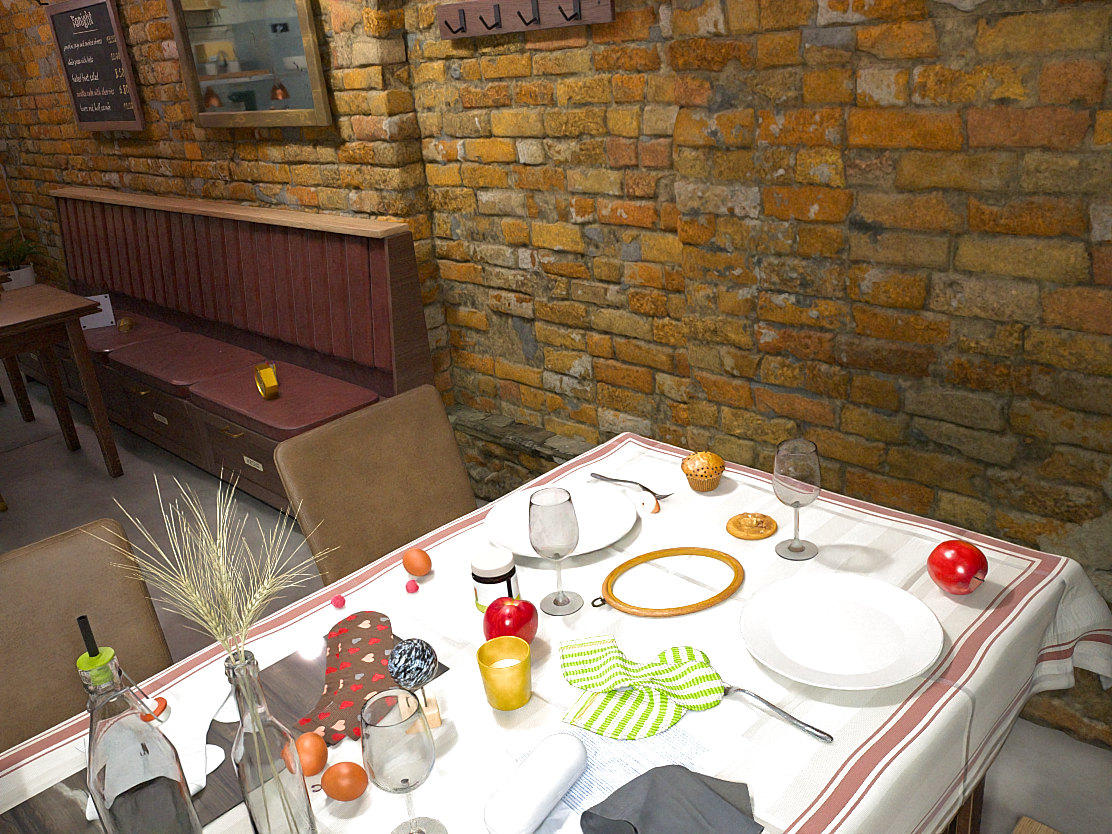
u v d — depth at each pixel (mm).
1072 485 1950
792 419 2402
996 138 1820
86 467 4130
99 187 5211
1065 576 1384
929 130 1904
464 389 3586
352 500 1993
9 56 5509
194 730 1240
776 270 2270
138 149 4649
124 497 3797
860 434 2268
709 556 1527
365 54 3115
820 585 1397
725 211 2325
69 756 1224
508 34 2791
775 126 2148
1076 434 1903
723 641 1319
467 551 1620
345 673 1321
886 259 2063
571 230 2878
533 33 2719
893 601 1343
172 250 4382
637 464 1877
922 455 2172
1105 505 1914
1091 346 1823
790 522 1607
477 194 3141
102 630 1636
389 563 1598
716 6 2146
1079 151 1739
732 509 1669
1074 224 1775
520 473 3291
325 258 3462
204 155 4192
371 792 1114
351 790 1084
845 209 2092
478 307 3352
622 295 2825
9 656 1557
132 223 4627
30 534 3564
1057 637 1399
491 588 1409
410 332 3276
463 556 1605
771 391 2410
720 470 1718
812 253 2185
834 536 1552
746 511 1658
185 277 4332
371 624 1428
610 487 1794
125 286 4855
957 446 2105
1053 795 1961
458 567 1573
